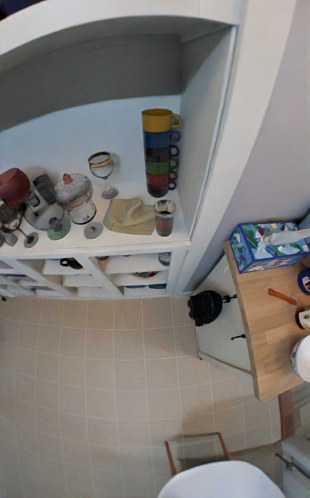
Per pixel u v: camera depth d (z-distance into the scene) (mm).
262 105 160
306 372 241
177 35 229
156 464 518
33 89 291
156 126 355
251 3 57
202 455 543
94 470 459
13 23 56
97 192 622
